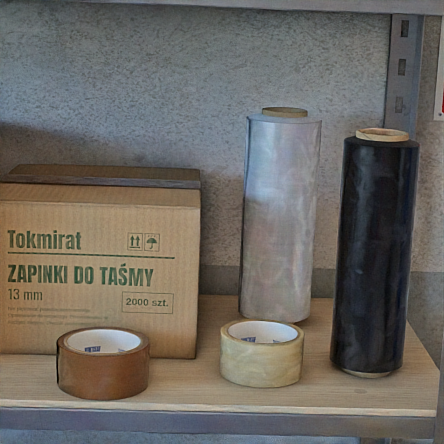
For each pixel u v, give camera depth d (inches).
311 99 56.55
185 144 56.85
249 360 45.14
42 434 60.16
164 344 48.17
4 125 56.31
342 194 45.98
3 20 55.14
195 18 55.44
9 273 47.30
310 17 55.62
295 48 55.94
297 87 56.39
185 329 48.04
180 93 56.25
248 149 51.99
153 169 55.22
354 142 45.08
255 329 48.18
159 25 55.45
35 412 43.17
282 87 56.36
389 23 55.82
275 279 52.19
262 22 55.59
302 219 51.90
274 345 44.99
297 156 50.99
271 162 51.06
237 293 58.74
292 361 45.58
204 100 56.38
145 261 47.35
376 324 45.94
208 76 56.11
